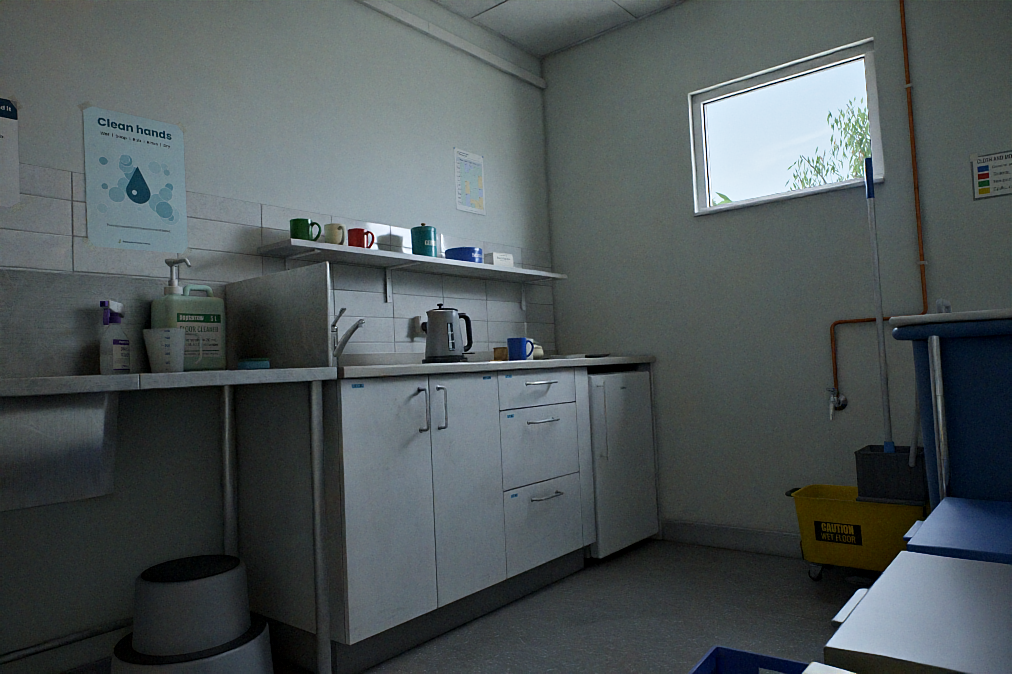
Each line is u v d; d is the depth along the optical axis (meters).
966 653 0.567
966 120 2.593
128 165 2.112
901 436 2.721
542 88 3.843
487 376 2.449
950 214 2.623
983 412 1.199
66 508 1.921
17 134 1.891
